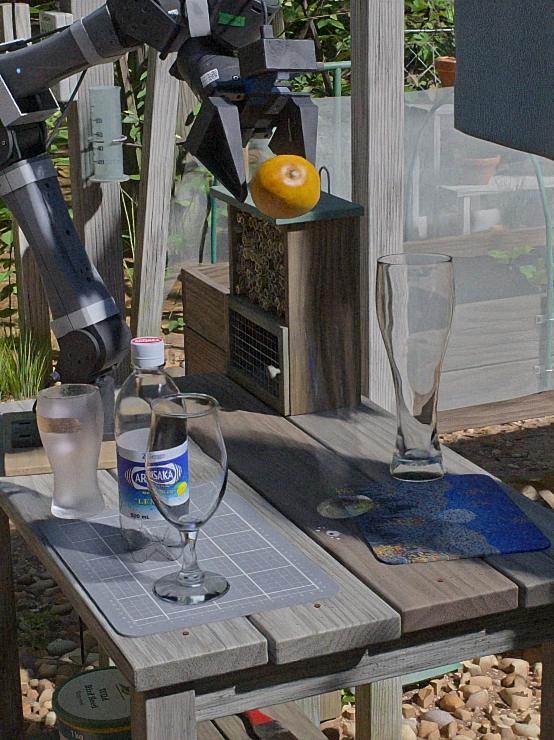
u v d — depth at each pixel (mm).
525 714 2792
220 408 2029
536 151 1899
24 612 3175
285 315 1961
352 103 2332
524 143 1916
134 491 1533
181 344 5081
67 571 1550
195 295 2878
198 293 2862
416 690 2890
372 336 2390
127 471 1531
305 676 1464
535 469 3882
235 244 2105
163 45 1687
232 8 1642
